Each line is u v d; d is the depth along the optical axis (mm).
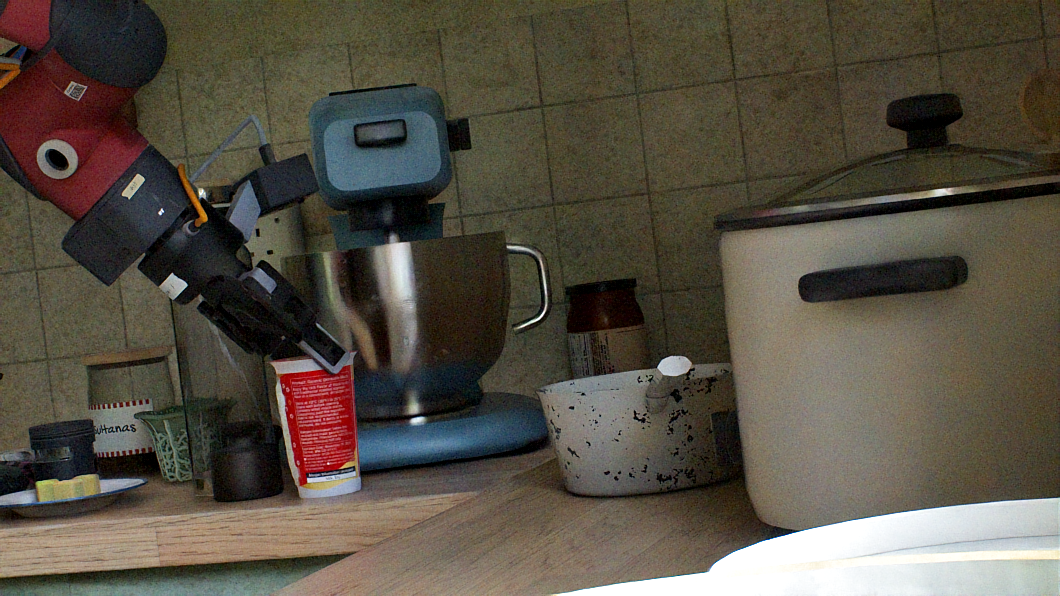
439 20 2203
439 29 2193
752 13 2094
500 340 1830
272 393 2275
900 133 2057
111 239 1595
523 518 1379
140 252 1594
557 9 2164
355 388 1798
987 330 1039
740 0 2097
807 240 1068
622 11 2133
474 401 1961
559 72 2157
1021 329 1041
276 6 2257
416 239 1984
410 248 1756
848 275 1022
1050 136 1581
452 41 2189
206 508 1659
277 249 2221
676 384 1309
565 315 2171
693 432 1415
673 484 1417
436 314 1766
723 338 2123
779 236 1082
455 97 2192
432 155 1776
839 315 1061
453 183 2199
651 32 2126
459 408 1847
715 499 1359
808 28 2078
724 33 2103
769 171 2098
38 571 1675
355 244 1983
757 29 2093
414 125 1774
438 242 1765
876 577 485
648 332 2146
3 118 1549
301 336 1610
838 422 1067
